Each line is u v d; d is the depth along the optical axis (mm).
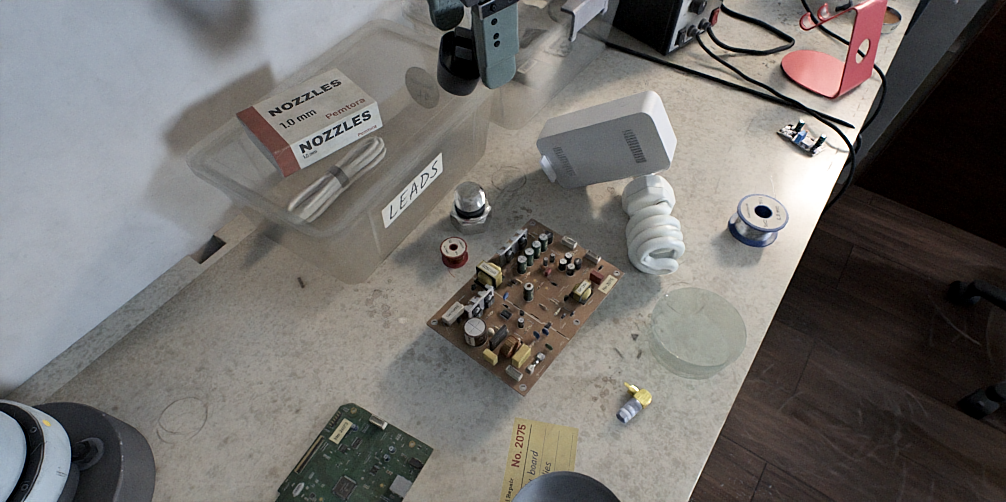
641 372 501
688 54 790
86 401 487
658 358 509
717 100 729
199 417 478
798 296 1423
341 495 436
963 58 1267
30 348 488
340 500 435
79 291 501
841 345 1340
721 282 558
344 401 486
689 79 756
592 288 512
